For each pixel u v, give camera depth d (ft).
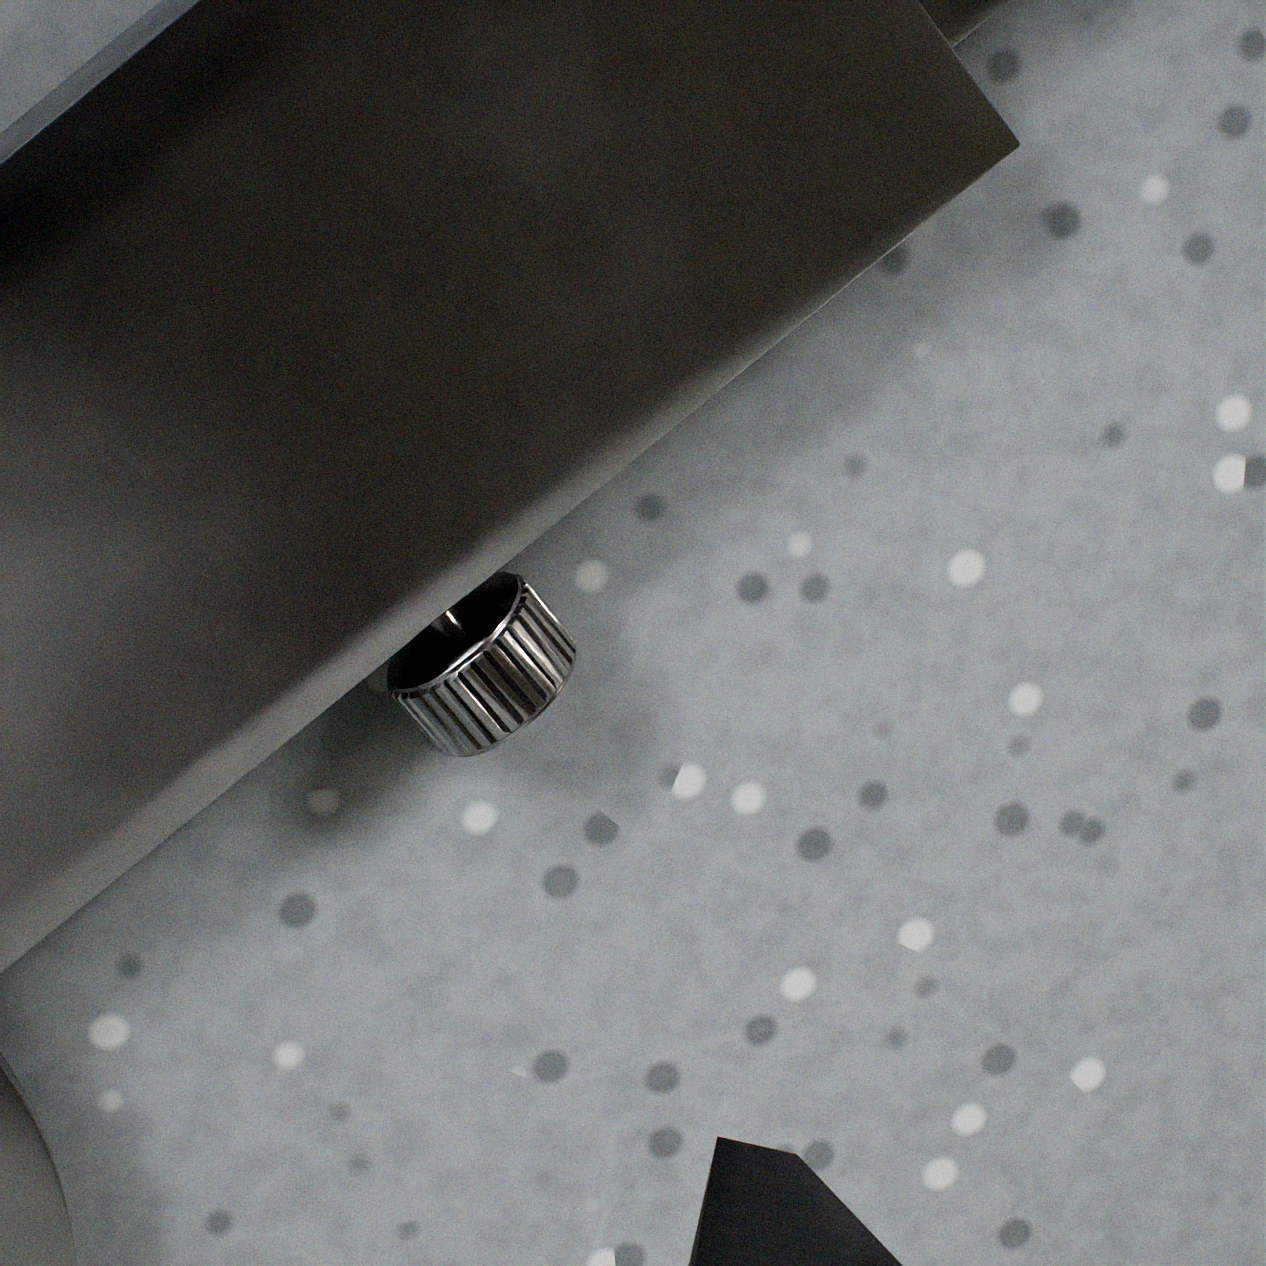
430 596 0.513
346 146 0.490
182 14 0.480
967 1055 0.583
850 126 0.504
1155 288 0.543
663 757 0.551
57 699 0.506
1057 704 0.564
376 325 0.499
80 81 0.487
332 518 0.506
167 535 0.502
